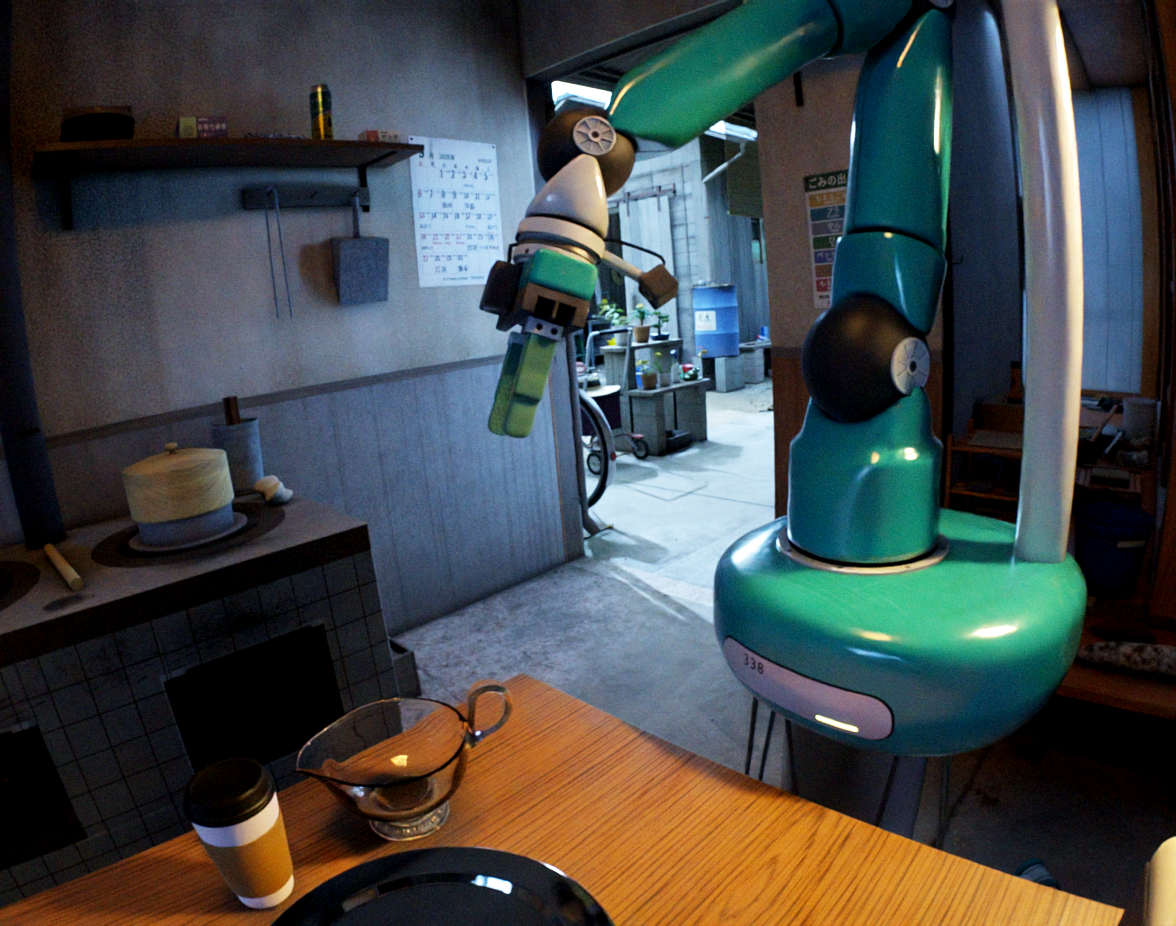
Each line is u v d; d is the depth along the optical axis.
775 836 0.460
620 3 2.076
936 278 0.563
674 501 3.652
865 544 0.580
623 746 0.593
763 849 0.449
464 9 2.253
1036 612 0.477
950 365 1.703
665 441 4.726
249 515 1.599
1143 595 1.495
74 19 1.387
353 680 1.475
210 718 1.230
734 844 0.458
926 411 0.573
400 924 0.304
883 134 0.560
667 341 4.972
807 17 0.513
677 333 8.020
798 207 1.834
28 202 1.410
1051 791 1.227
